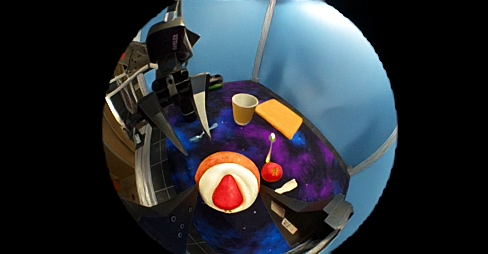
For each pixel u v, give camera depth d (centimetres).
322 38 18.6
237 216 16.6
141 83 19.7
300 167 29.9
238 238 11.1
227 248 7.4
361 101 17.8
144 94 25.7
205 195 5.6
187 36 5.7
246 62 63.7
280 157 31.9
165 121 6.5
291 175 27.4
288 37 34.6
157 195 12.1
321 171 29.1
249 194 6.2
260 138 36.2
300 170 29.0
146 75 20.8
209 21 21.2
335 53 18.7
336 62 21.6
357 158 24.2
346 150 32.3
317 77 36.6
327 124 42.1
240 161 8.2
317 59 30.3
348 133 30.0
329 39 15.5
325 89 35.7
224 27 30.0
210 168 6.8
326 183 25.0
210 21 21.5
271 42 46.8
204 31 26.3
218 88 54.8
